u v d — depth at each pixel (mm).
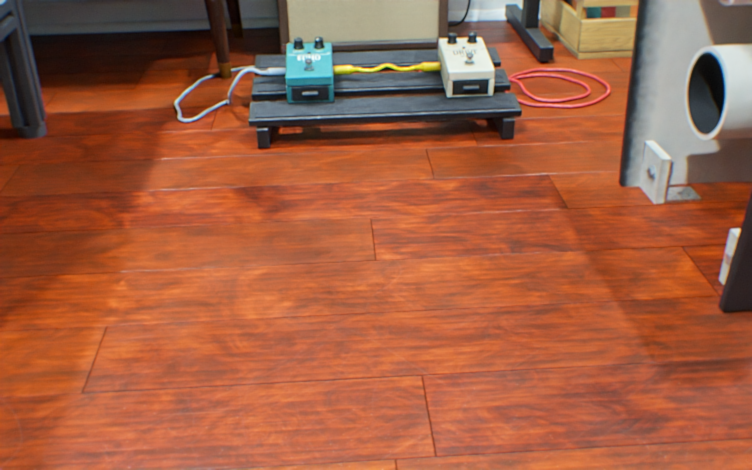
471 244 1005
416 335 845
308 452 702
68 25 1854
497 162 1213
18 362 816
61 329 864
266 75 1387
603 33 1613
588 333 844
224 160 1234
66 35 1842
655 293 906
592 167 1193
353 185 1153
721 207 1079
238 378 789
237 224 1059
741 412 737
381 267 962
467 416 738
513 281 931
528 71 1561
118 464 693
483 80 1277
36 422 740
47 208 1106
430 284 928
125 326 867
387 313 880
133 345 837
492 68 1270
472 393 765
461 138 1294
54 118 1396
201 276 950
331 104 1279
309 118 1250
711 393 760
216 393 771
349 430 725
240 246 1009
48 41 1802
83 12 1852
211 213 1086
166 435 723
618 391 765
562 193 1122
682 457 690
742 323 855
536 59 1639
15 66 1269
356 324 863
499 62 1400
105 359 818
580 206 1088
